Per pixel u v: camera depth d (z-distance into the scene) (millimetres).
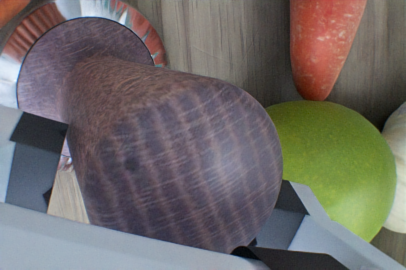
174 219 75
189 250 55
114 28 142
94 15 140
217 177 76
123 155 72
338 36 164
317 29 164
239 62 182
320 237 91
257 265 56
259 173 81
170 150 73
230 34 177
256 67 186
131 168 72
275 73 190
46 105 133
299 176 142
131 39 145
